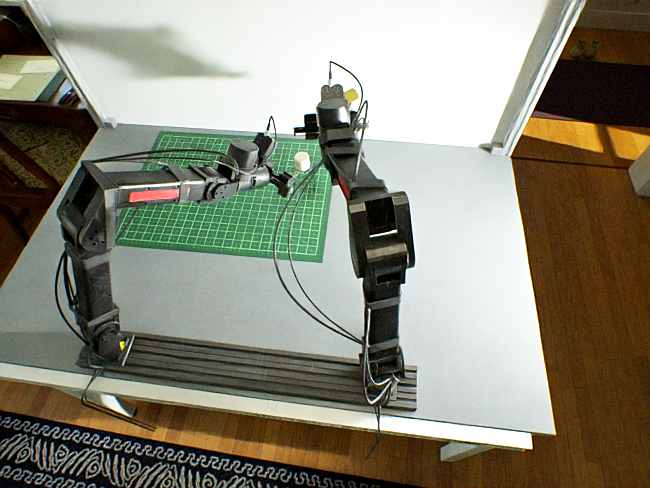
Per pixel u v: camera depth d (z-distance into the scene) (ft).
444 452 4.866
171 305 3.261
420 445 5.174
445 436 2.687
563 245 6.740
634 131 8.167
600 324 5.973
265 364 2.879
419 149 4.130
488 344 3.008
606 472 4.932
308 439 5.254
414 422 2.741
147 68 3.831
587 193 7.326
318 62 3.554
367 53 3.423
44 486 5.018
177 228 3.667
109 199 2.039
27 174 5.929
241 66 3.686
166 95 4.078
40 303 3.304
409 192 3.825
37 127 6.472
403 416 2.758
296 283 3.336
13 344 3.116
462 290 3.256
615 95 8.764
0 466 5.149
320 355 2.903
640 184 7.193
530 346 2.989
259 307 3.229
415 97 3.728
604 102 8.646
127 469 5.103
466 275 3.328
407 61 3.437
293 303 3.239
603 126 8.269
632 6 9.728
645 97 8.704
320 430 5.309
